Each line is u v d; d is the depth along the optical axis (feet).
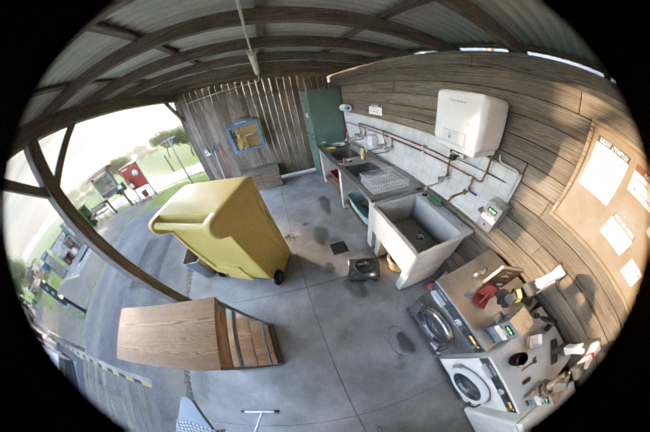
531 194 2.103
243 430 1.513
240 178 4.549
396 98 4.830
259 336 3.990
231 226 3.864
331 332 4.637
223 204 3.634
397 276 5.963
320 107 8.702
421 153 4.951
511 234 2.745
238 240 4.182
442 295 2.868
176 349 1.829
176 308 2.572
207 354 1.873
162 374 2.656
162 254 8.002
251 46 2.836
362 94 6.568
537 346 1.054
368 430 1.675
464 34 1.659
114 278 6.327
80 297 4.252
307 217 9.234
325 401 2.719
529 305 1.856
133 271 3.137
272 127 10.579
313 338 4.515
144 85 3.190
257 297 5.855
